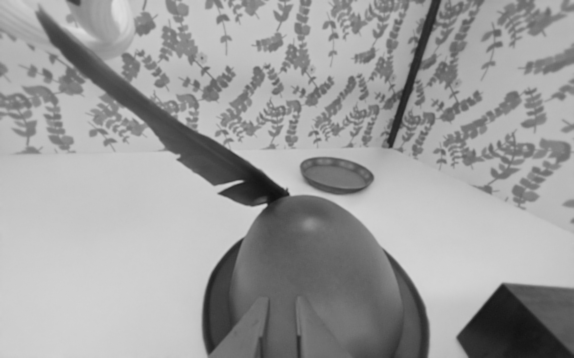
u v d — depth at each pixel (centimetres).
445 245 34.0
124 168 47.6
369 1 56.3
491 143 51.3
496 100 49.9
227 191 19.8
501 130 49.4
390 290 18.4
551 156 42.2
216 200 39.6
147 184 42.5
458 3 56.0
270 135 65.5
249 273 16.5
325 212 16.1
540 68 42.8
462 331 20.8
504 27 47.6
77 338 18.7
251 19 50.5
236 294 18.9
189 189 42.2
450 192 51.3
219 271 25.6
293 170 54.7
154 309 21.4
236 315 19.0
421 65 67.1
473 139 54.9
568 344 13.6
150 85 50.6
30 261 25.0
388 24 60.5
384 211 41.3
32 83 44.5
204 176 18.5
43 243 27.5
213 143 16.3
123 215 33.6
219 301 22.5
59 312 20.4
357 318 15.4
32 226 29.9
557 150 41.4
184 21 47.1
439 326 22.4
